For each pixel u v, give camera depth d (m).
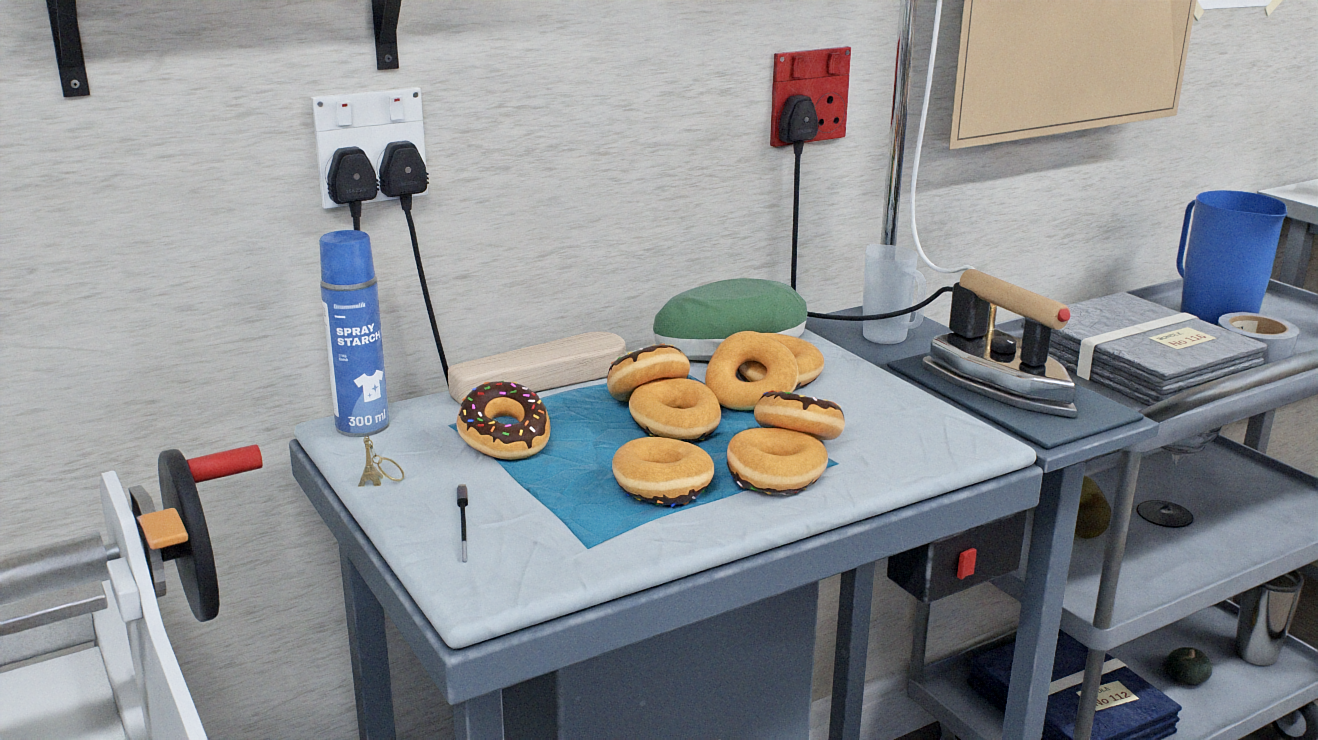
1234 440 2.484
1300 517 2.056
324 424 1.370
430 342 1.499
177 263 1.315
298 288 1.392
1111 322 1.854
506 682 1.056
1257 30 2.081
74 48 1.178
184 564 0.980
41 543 1.344
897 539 1.250
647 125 1.547
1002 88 1.736
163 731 0.938
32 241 1.236
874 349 1.610
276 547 1.489
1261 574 1.888
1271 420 2.364
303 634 1.549
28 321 1.260
